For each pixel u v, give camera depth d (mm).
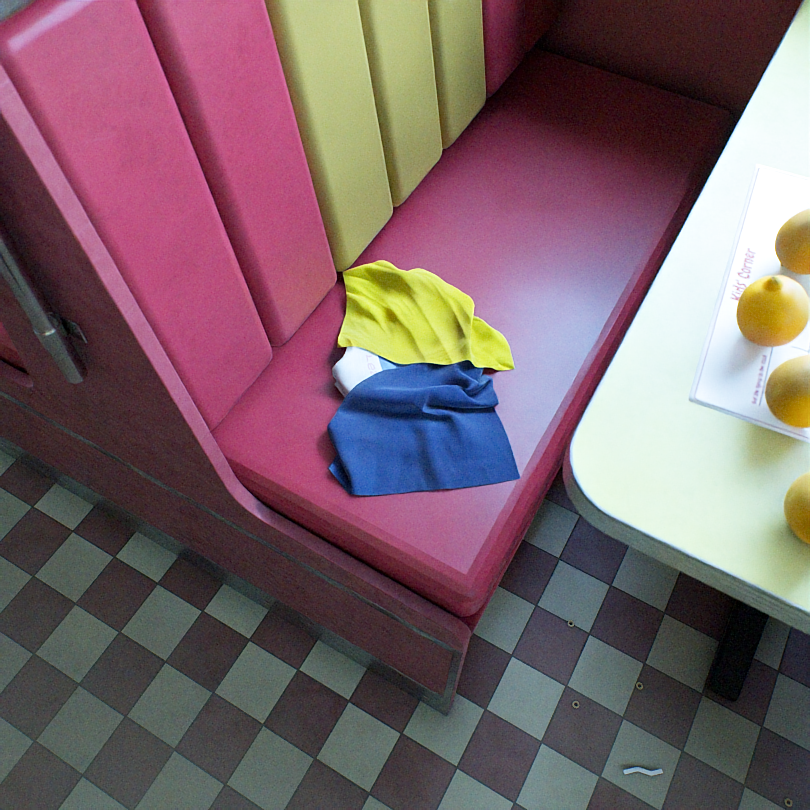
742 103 1411
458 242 1213
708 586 1387
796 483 607
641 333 746
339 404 1044
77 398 999
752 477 660
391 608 978
